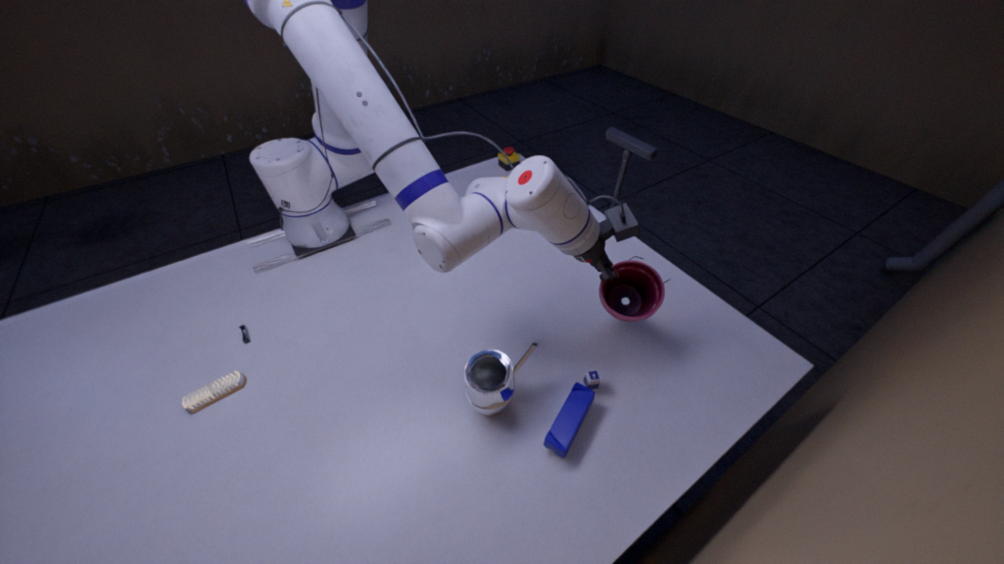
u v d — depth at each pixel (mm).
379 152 579
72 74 2575
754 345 930
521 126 3760
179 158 3197
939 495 317
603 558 632
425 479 717
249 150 3405
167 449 755
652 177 3087
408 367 886
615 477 720
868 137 3091
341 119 585
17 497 695
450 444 763
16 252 2437
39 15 2350
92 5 2440
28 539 650
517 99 4252
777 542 494
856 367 1246
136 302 1026
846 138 3214
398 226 1261
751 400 829
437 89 4079
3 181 2710
